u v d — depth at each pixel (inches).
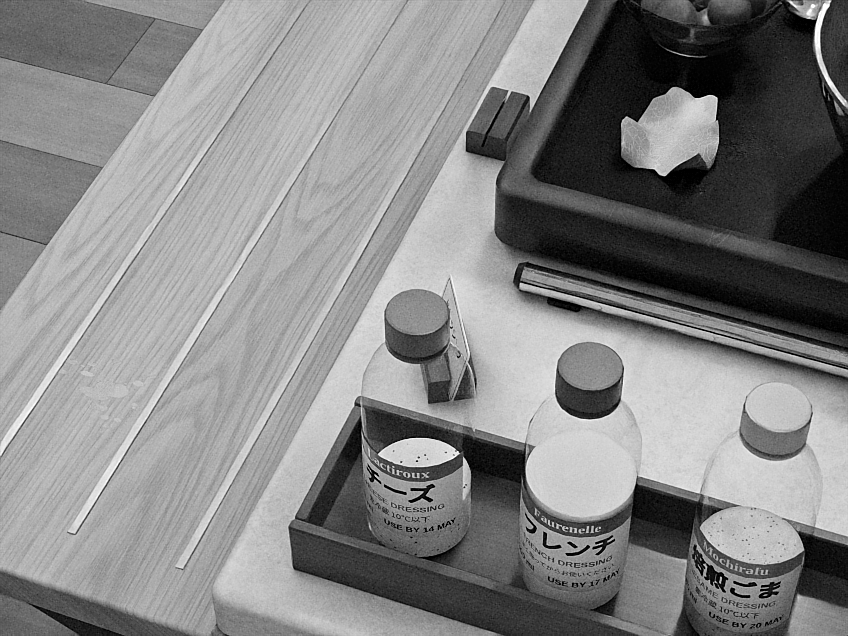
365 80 57.50
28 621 79.48
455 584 41.02
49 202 96.58
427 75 57.65
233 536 46.06
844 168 49.32
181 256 52.49
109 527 46.25
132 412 48.71
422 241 50.07
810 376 46.84
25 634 79.05
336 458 43.19
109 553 45.73
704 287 47.67
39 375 49.57
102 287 51.71
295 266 52.21
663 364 47.13
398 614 42.18
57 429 48.34
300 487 44.59
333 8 59.87
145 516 46.48
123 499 46.83
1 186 97.39
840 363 46.18
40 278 51.95
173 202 53.94
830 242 47.49
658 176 49.13
